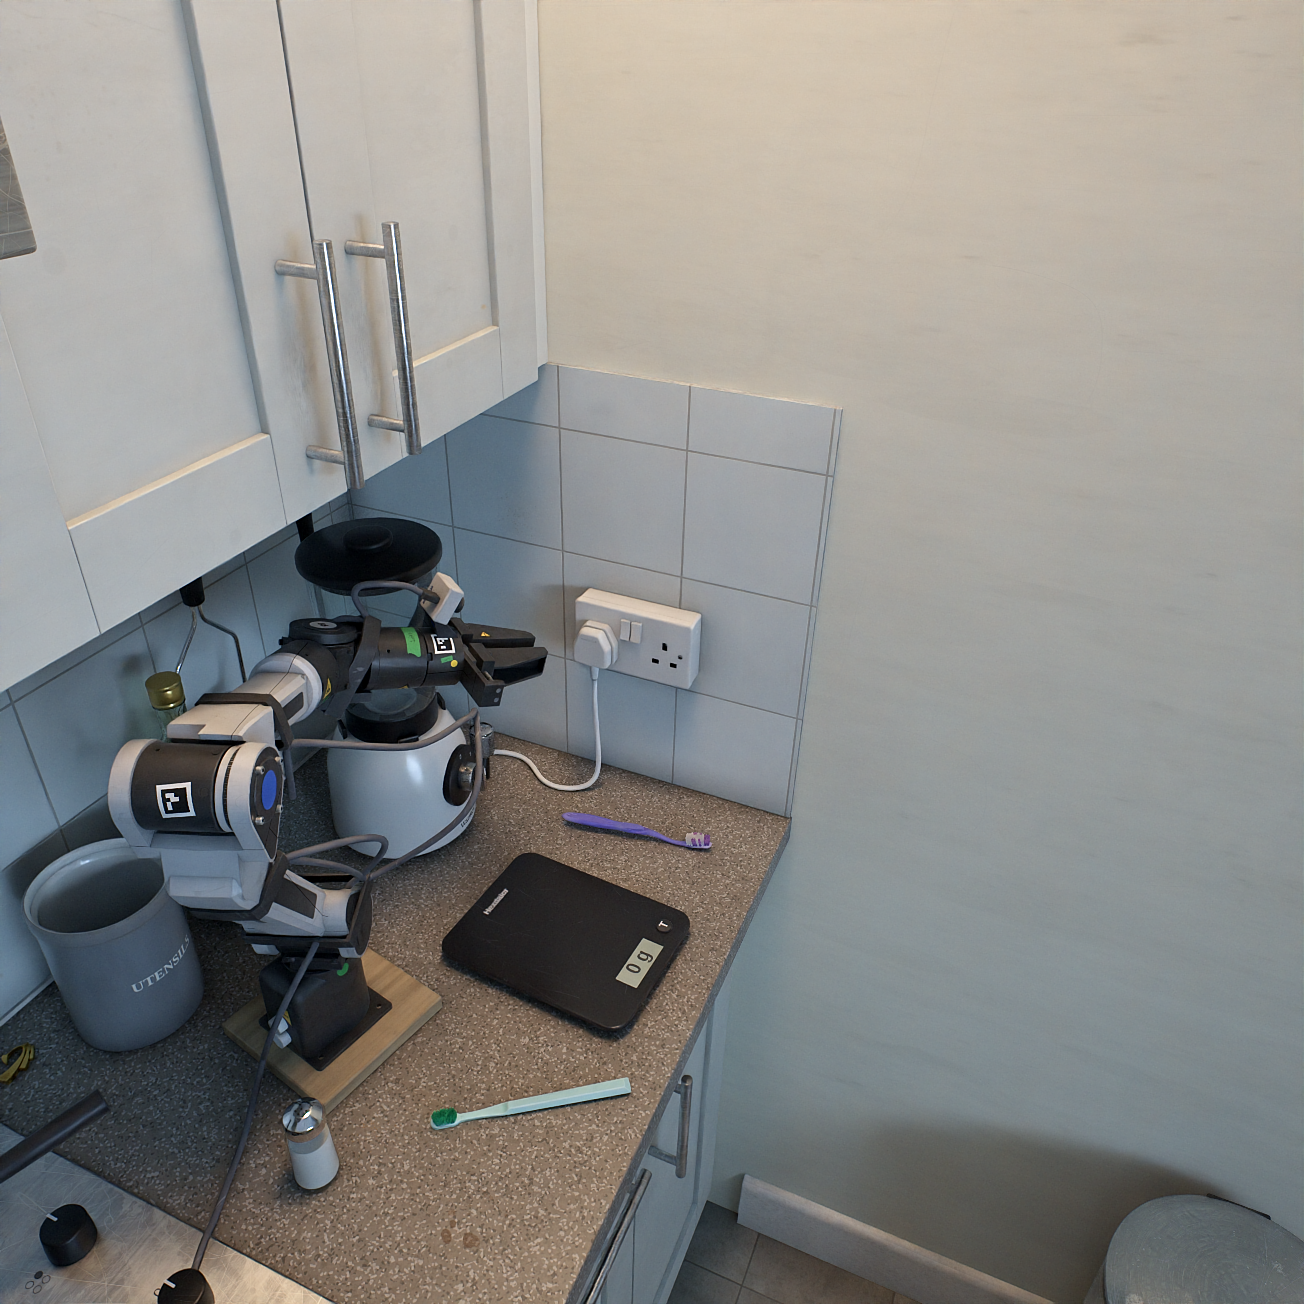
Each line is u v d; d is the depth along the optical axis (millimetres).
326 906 868
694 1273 1664
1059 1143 1357
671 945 1064
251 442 688
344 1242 821
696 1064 1314
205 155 609
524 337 988
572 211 1000
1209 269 813
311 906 839
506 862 1186
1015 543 984
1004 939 1226
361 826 1155
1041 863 1152
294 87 650
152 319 601
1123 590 965
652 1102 931
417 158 790
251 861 693
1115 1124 1300
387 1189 859
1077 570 973
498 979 1024
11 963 986
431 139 801
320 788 1290
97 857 974
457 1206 848
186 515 649
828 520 1049
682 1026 1001
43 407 550
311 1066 937
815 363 977
